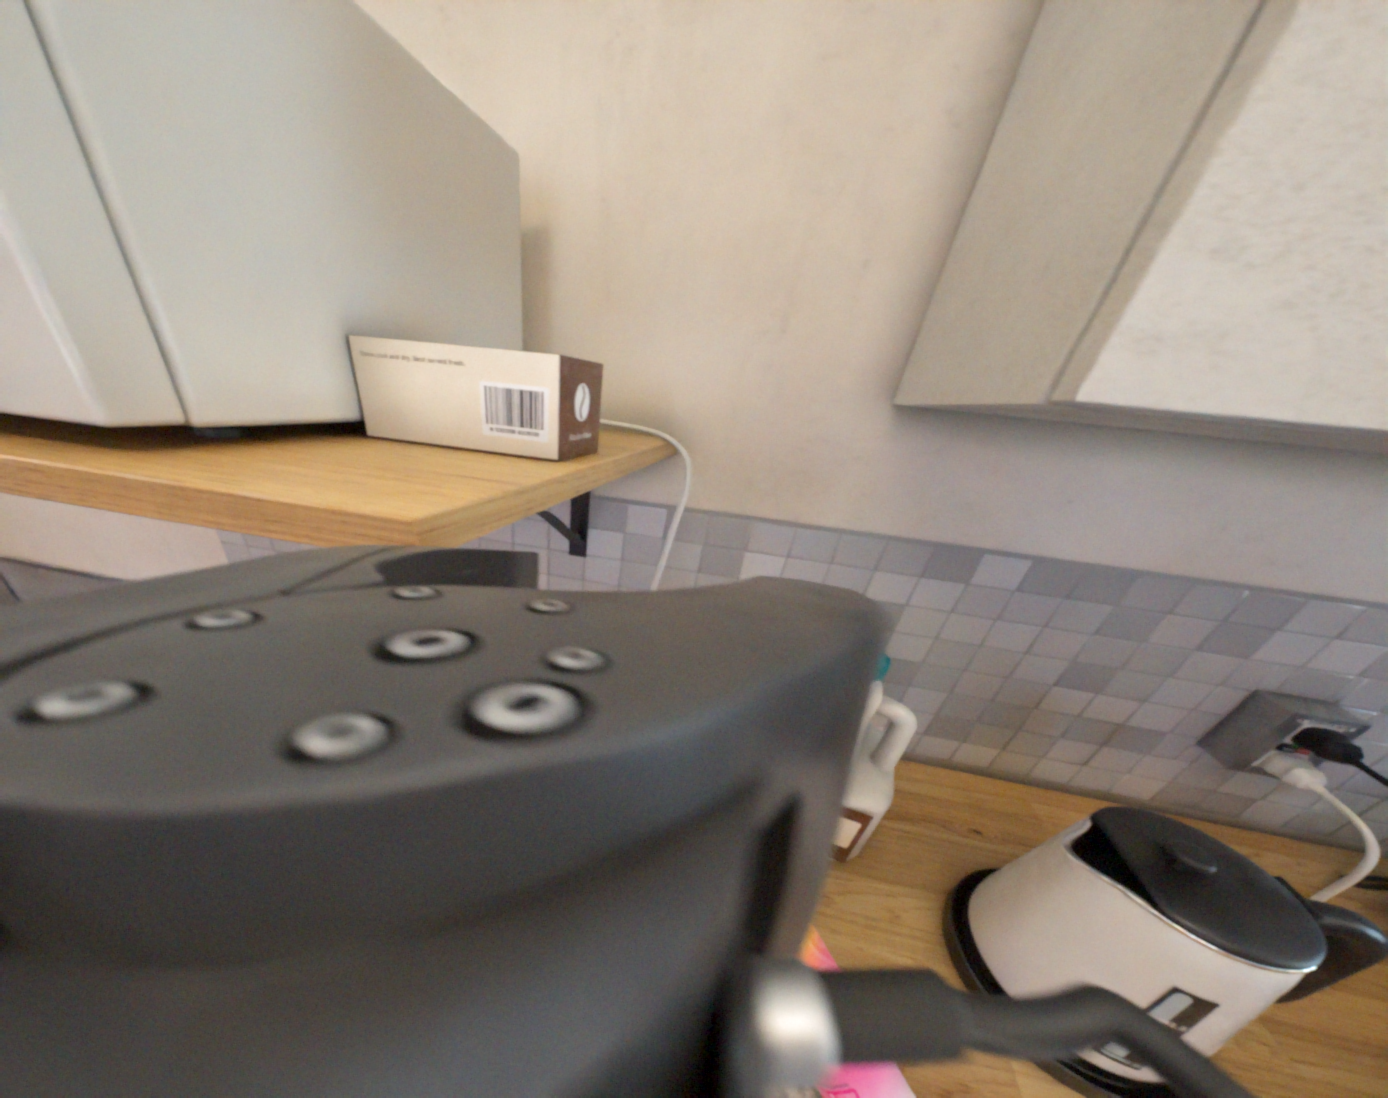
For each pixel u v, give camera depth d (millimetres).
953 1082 339
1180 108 146
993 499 477
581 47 374
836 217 393
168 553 779
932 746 648
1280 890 315
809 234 403
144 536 770
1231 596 474
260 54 201
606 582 623
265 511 162
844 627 53
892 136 363
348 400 283
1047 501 468
